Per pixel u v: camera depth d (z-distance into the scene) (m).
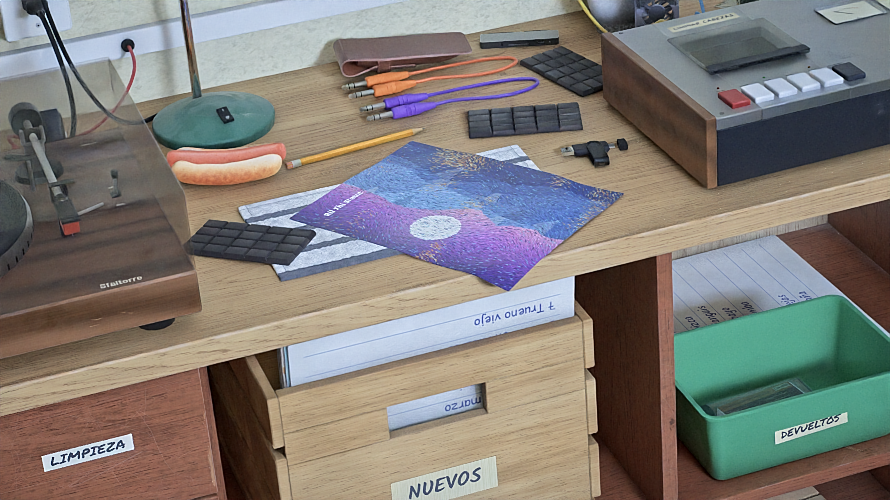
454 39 2.477
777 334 2.485
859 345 2.458
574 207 2.114
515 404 2.192
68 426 1.957
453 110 2.356
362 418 2.133
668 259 2.135
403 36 2.483
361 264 2.050
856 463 2.361
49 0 2.314
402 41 2.470
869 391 2.343
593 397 2.222
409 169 2.219
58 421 1.950
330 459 2.141
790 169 2.162
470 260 2.039
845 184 2.124
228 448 2.455
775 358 2.496
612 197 2.134
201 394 1.991
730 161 2.113
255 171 2.209
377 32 2.514
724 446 2.309
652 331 2.189
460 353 2.139
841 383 2.323
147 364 1.933
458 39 2.477
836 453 2.376
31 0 2.286
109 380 1.927
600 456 2.406
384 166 2.235
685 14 2.555
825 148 2.150
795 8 2.323
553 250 2.045
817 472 2.347
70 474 1.980
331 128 2.338
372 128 2.329
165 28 2.400
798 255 2.780
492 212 2.118
